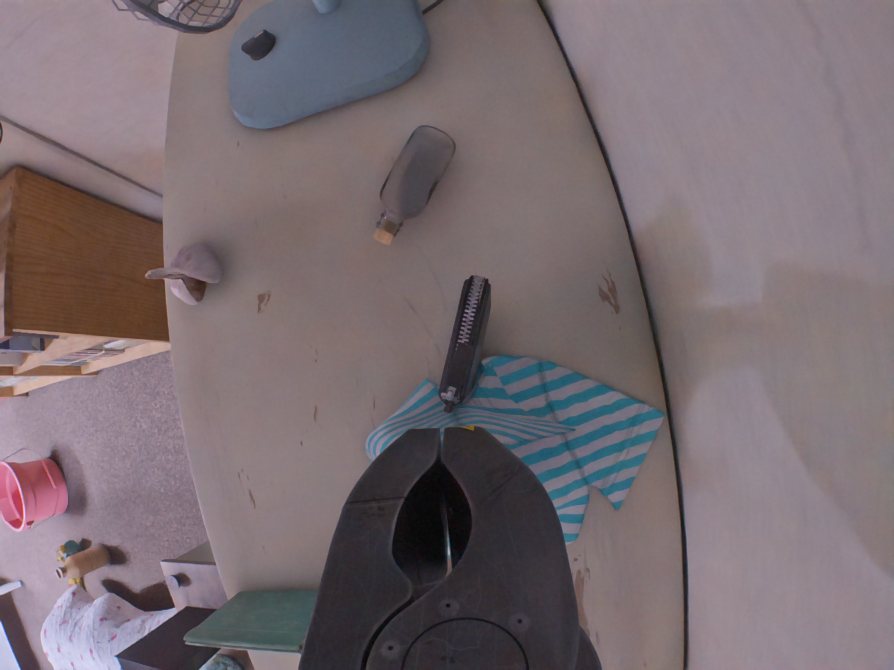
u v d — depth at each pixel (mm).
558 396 322
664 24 174
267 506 358
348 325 357
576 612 81
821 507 131
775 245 149
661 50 190
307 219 369
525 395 327
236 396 369
